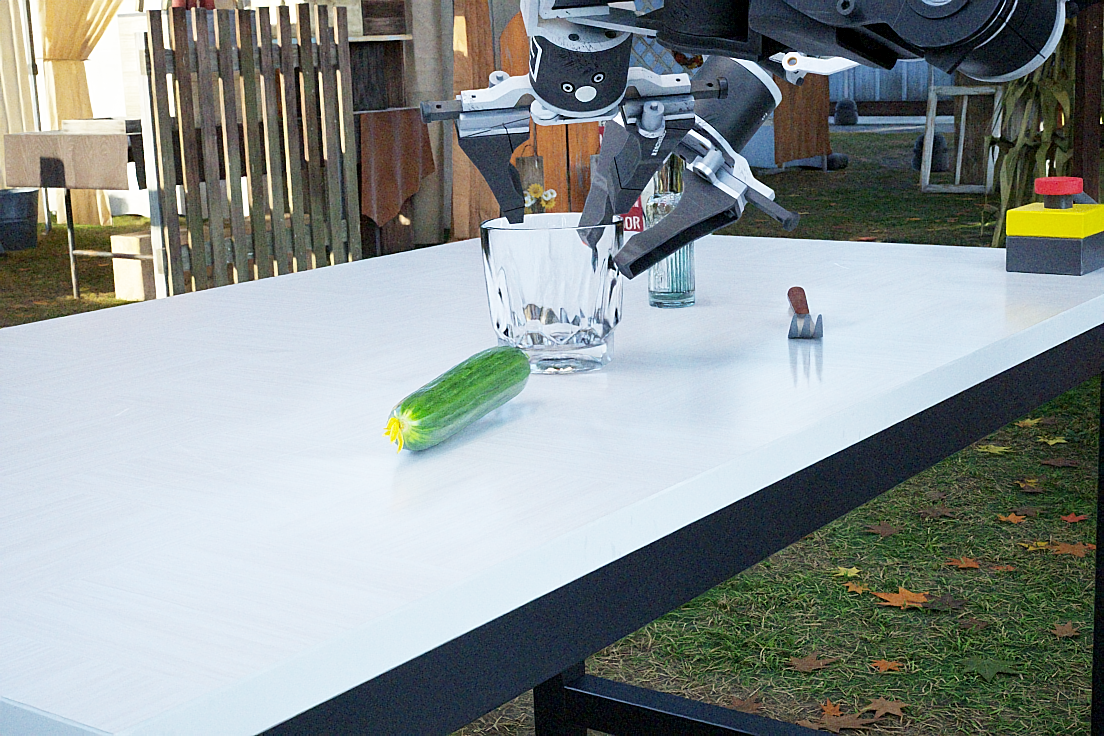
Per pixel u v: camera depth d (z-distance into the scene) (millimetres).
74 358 1200
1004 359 1143
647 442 888
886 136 14322
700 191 1061
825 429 930
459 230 7095
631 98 951
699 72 1080
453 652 691
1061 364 1268
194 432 953
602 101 918
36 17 10019
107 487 840
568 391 1024
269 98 6168
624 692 1920
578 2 860
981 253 1556
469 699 703
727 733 1815
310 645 607
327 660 614
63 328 1334
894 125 15960
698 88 958
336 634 618
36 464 893
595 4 874
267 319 1339
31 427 982
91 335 1296
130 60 6313
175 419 989
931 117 9523
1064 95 5983
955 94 9448
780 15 759
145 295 6545
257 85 6562
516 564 704
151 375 1126
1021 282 1376
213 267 6023
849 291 1365
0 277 7457
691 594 846
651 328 1230
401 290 1467
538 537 727
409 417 862
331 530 750
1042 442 3846
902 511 3349
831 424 936
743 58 799
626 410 966
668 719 1861
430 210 7662
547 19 889
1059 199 1420
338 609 645
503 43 7594
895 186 9968
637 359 1115
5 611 658
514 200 992
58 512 797
